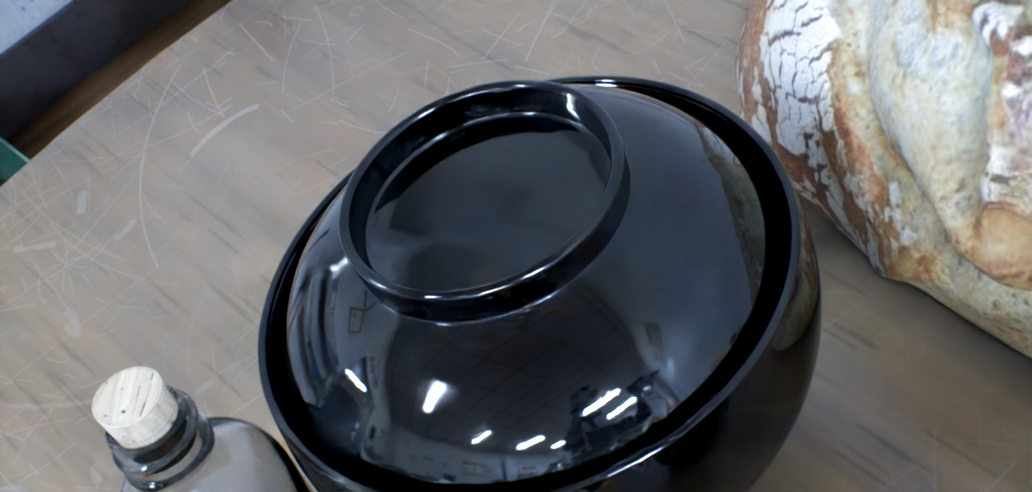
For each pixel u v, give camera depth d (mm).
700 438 353
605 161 376
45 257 565
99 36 1980
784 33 436
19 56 1929
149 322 530
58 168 593
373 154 389
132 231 560
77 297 547
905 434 423
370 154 389
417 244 377
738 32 535
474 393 354
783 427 373
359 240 379
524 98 391
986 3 383
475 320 358
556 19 565
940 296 429
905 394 431
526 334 354
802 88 430
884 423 427
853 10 418
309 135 565
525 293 353
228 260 537
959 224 389
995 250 382
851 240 455
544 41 560
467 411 354
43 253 566
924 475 414
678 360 354
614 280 357
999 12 379
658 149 379
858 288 457
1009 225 379
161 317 530
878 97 410
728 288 362
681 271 359
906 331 443
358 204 384
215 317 522
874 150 418
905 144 402
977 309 411
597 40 552
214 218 552
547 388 351
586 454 352
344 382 370
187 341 519
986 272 384
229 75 598
